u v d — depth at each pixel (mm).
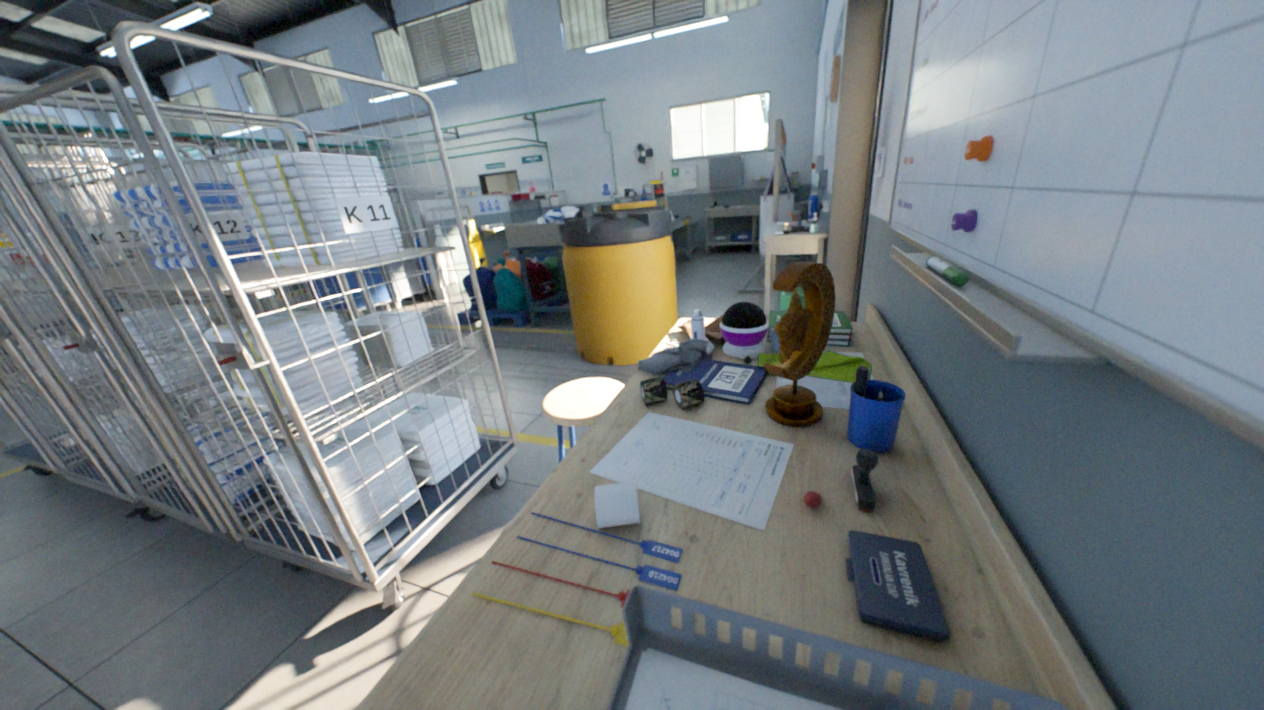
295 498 1452
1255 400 213
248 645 1358
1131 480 301
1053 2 405
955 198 630
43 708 1228
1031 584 377
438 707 376
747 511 565
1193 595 252
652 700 359
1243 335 220
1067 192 370
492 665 406
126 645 1395
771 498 584
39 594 1631
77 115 13713
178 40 846
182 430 1357
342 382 1399
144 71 12423
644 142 8413
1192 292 250
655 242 3080
